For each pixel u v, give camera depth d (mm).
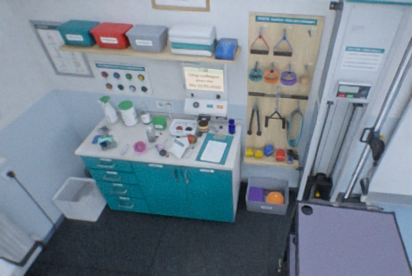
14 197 2021
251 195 2723
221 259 2301
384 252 1346
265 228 2534
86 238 2403
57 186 2438
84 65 2105
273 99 2115
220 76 1963
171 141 2132
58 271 2184
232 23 1780
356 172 2202
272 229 2529
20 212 2082
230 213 2375
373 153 1887
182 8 1737
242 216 2624
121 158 2000
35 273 2166
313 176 2585
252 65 1941
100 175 2197
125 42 1745
